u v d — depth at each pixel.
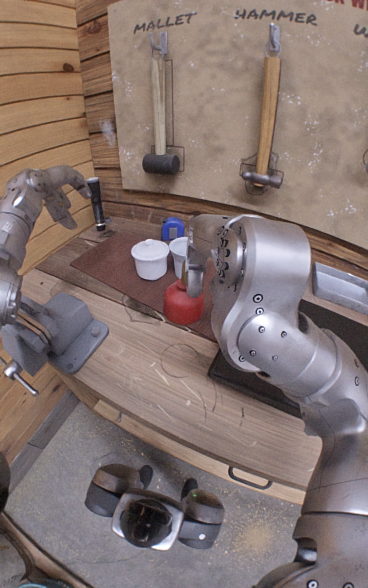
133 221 0.822
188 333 0.453
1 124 0.380
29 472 0.907
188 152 0.549
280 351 0.127
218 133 0.474
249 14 0.212
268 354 0.128
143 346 0.434
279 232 0.114
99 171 0.747
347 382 0.132
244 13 0.214
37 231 0.650
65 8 0.264
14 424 0.780
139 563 0.628
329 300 0.504
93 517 0.782
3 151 0.427
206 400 0.355
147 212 0.785
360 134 0.298
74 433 1.091
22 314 0.328
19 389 0.771
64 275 0.600
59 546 0.650
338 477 0.105
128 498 0.341
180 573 0.590
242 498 0.838
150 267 0.517
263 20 0.213
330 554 0.062
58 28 0.306
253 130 0.429
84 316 0.431
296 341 0.127
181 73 0.389
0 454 0.144
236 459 0.284
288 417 0.321
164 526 0.276
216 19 0.248
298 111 0.343
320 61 0.232
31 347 0.308
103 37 0.363
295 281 0.116
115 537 0.718
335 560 0.057
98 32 0.351
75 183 0.393
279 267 0.113
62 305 0.413
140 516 0.277
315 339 0.133
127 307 0.513
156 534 0.261
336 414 0.149
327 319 0.410
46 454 0.992
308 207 0.490
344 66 0.211
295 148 0.409
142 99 0.480
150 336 0.450
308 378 0.135
